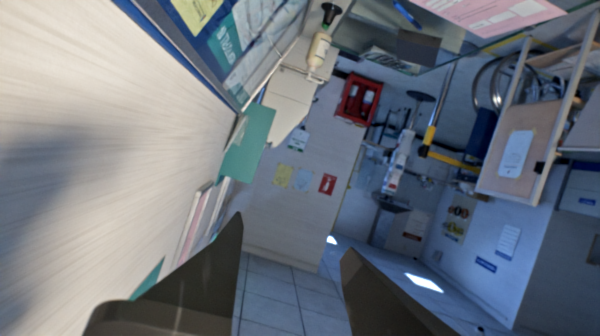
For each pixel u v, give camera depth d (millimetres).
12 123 187
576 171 5448
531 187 2002
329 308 4099
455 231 7736
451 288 7092
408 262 8215
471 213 7568
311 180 5151
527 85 2614
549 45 2513
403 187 8949
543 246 5629
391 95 5551
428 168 8394
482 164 2645
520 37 2541
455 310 5684
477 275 6785
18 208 216
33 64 187
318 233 5187
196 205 959
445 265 7878
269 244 5127
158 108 415
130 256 514
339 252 6935
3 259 219
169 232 765
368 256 7419
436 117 3016
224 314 84
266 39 789
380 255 7945
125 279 529
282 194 5120
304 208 5156
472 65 3331
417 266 8106
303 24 1125
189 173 765
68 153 252
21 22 170
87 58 235
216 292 92
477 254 6985
